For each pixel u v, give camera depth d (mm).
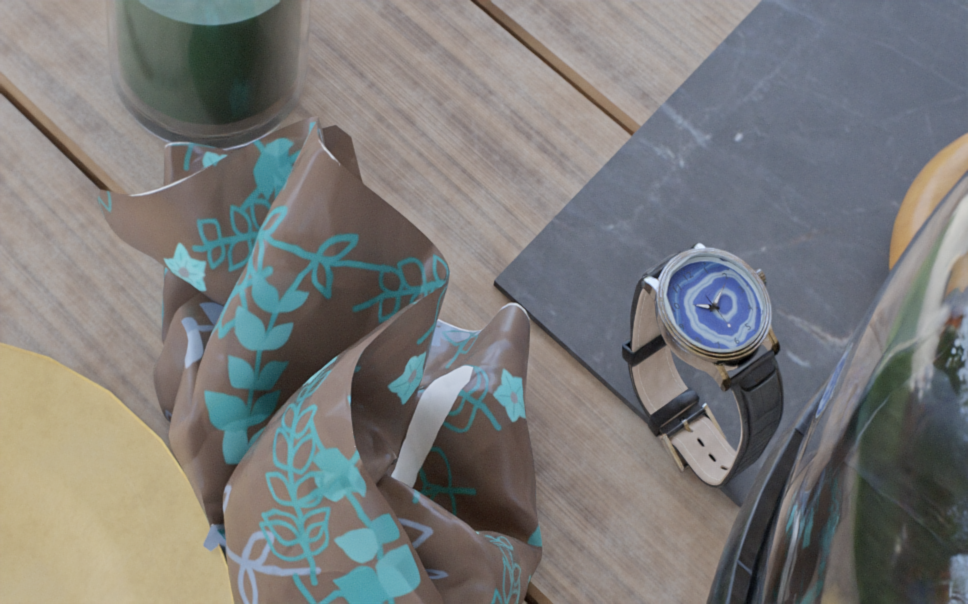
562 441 677
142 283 695
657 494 670
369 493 561
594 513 663
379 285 606
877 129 765
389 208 596
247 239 628
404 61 763
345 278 600
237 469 587
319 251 591
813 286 721
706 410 682
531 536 640
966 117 773
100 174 721
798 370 700
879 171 754
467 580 595
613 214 729
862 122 766
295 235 589
